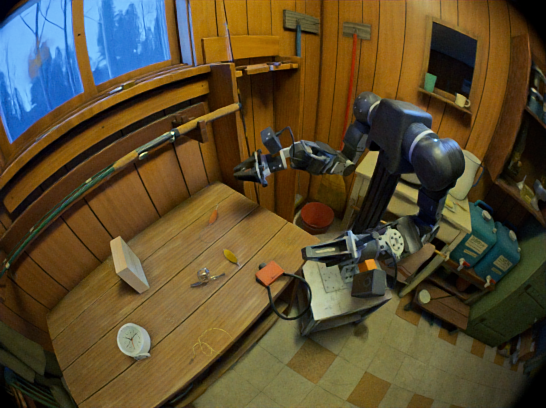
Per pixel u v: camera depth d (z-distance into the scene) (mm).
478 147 660
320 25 885
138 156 390
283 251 600
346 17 767
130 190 572
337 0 713
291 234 645
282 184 1258
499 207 660
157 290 503
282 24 699
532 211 333
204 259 584
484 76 423
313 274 897
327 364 914
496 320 526
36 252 316
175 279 532
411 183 854
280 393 801
